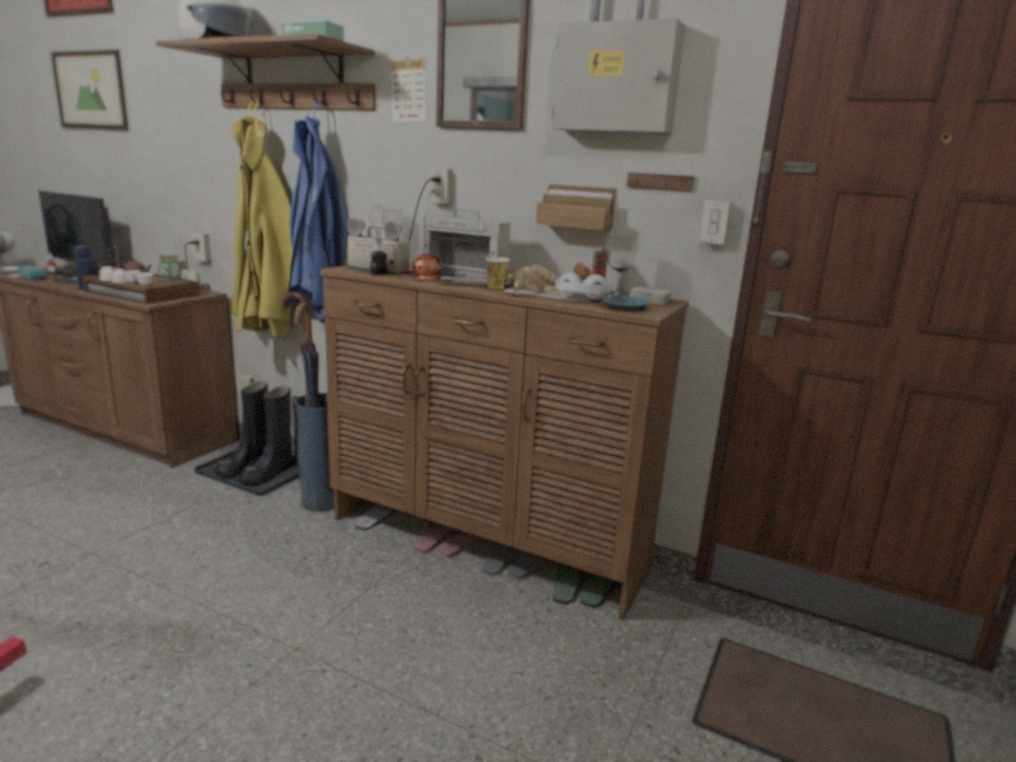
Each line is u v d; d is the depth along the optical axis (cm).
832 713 180.9
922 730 176.9
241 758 158.5
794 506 215.0
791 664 198.4
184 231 313.4
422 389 225.5
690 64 196.3
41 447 313.3
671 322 196.8
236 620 205.0
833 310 195.3
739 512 223.9
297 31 226.1
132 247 333.7
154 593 215.3
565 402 203.3
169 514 262.2
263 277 275.8
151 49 293.6
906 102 174.8
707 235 202.7
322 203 261.5
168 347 286.6
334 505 262.8
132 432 304.2
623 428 195.6
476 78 226.6
